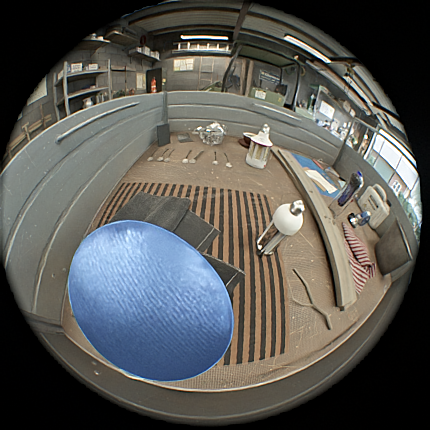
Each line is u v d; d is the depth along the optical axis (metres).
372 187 0.395
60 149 0.145
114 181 0.423
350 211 0.468
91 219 0.313
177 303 0.101
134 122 0.452
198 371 0.066
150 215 0.333
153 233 0.125
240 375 0.111
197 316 0.100
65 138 0.149
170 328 0.087
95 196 0.326
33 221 0.092
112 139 0.349
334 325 0.145
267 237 0.271
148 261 0.112
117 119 0.334
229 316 0.108
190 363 0.070
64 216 0.199
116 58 0.805
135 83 1.876
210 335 0.093
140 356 0.060
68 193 0.207
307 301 0.215
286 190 0.488
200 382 0.098
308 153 0.874
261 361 0.131
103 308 0.073
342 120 2.396
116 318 0.074
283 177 0.554
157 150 0.631
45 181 0.122
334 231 0.309
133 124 0.450
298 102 2.386
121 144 0.413
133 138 0.491
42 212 0.121
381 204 0.297
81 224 0.266
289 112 0.655
